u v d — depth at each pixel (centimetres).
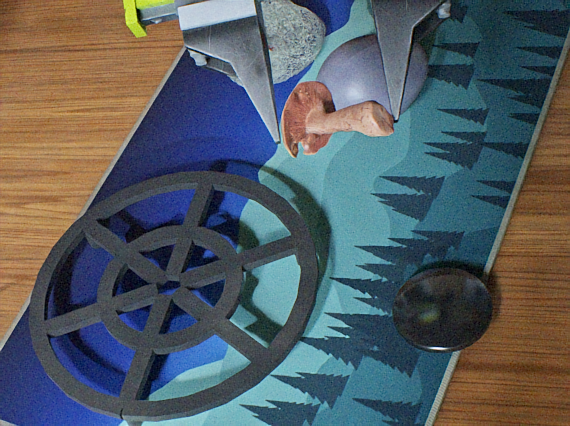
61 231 74.3
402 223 65.0
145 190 70.4
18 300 71.7
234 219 69.5
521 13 72.5
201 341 62.3
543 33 70.8
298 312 60.8
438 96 70.3
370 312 61.9
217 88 77.5
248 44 51.7
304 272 62.4
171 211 71.6
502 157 65.6
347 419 58.2
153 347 62.5
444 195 65.3
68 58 85.7
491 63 70.6
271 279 65.6
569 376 55.9
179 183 69.8
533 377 56.6
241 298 63.4
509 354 57.9
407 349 59.7
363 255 64.5
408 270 62.8
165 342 62.5
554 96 67.8
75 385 62.7
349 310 62.5
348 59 66.7
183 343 62.0
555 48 69.6
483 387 57.2
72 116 81.2
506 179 64.5
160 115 77.6
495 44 71.6
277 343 60.0
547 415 55.0
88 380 65.4
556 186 63.5
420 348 58.5
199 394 59.6
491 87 69.3
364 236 65.4
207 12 52.0
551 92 67.5
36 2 91.8
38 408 65.3
